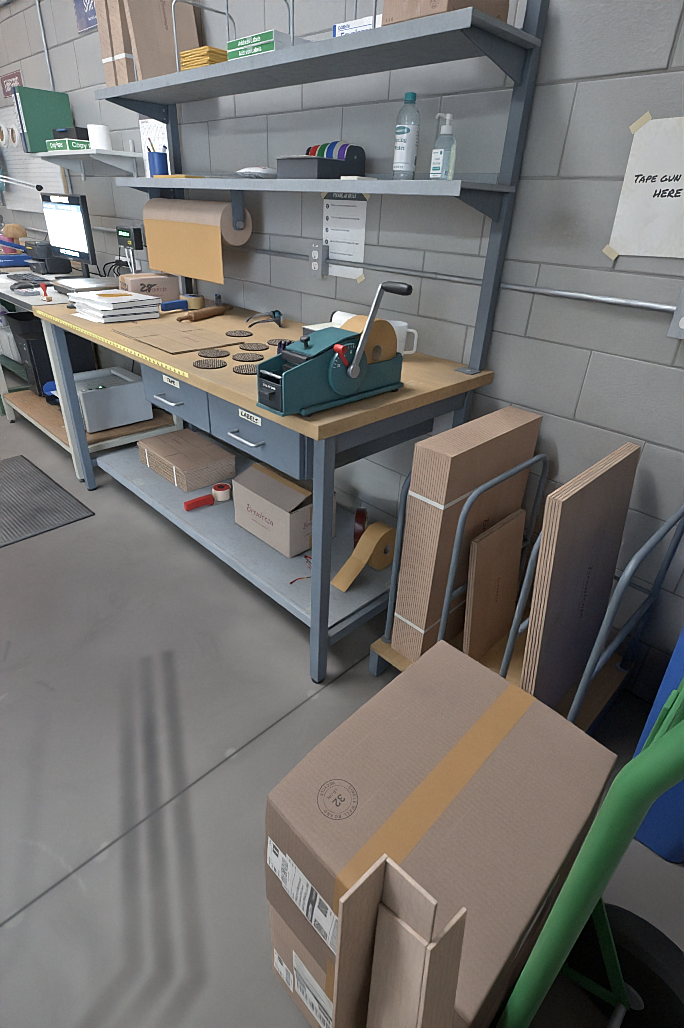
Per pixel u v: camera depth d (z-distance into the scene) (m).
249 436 1.493
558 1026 1.012
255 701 1.639
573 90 1.309
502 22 1.158
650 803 0.378
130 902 1.160
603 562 1.463
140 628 1.894
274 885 0.849
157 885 1.190
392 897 0.409
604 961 0.937
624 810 0.388
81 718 1.560
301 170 1.642
